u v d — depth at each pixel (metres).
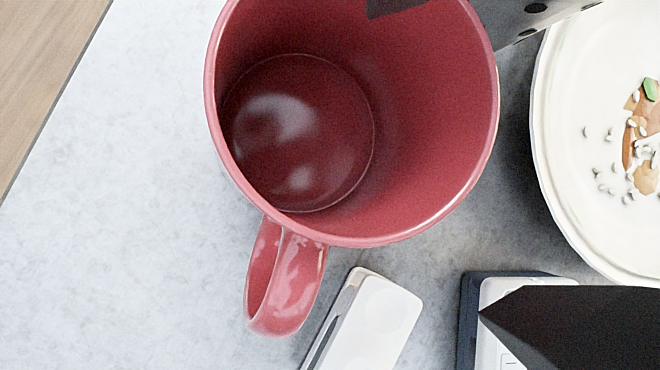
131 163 0.187
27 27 0.368
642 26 0.238
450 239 0.224
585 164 0.232
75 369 0.184
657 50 0.241
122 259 0.187
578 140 0.230
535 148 0.204
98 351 0.186
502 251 0.231
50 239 0.180
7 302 0.177
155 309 0.191
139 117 0.187
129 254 0.188
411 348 0.220
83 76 0.181
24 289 0.179
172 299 0.193
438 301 0.223
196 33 0.191
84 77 0.182
